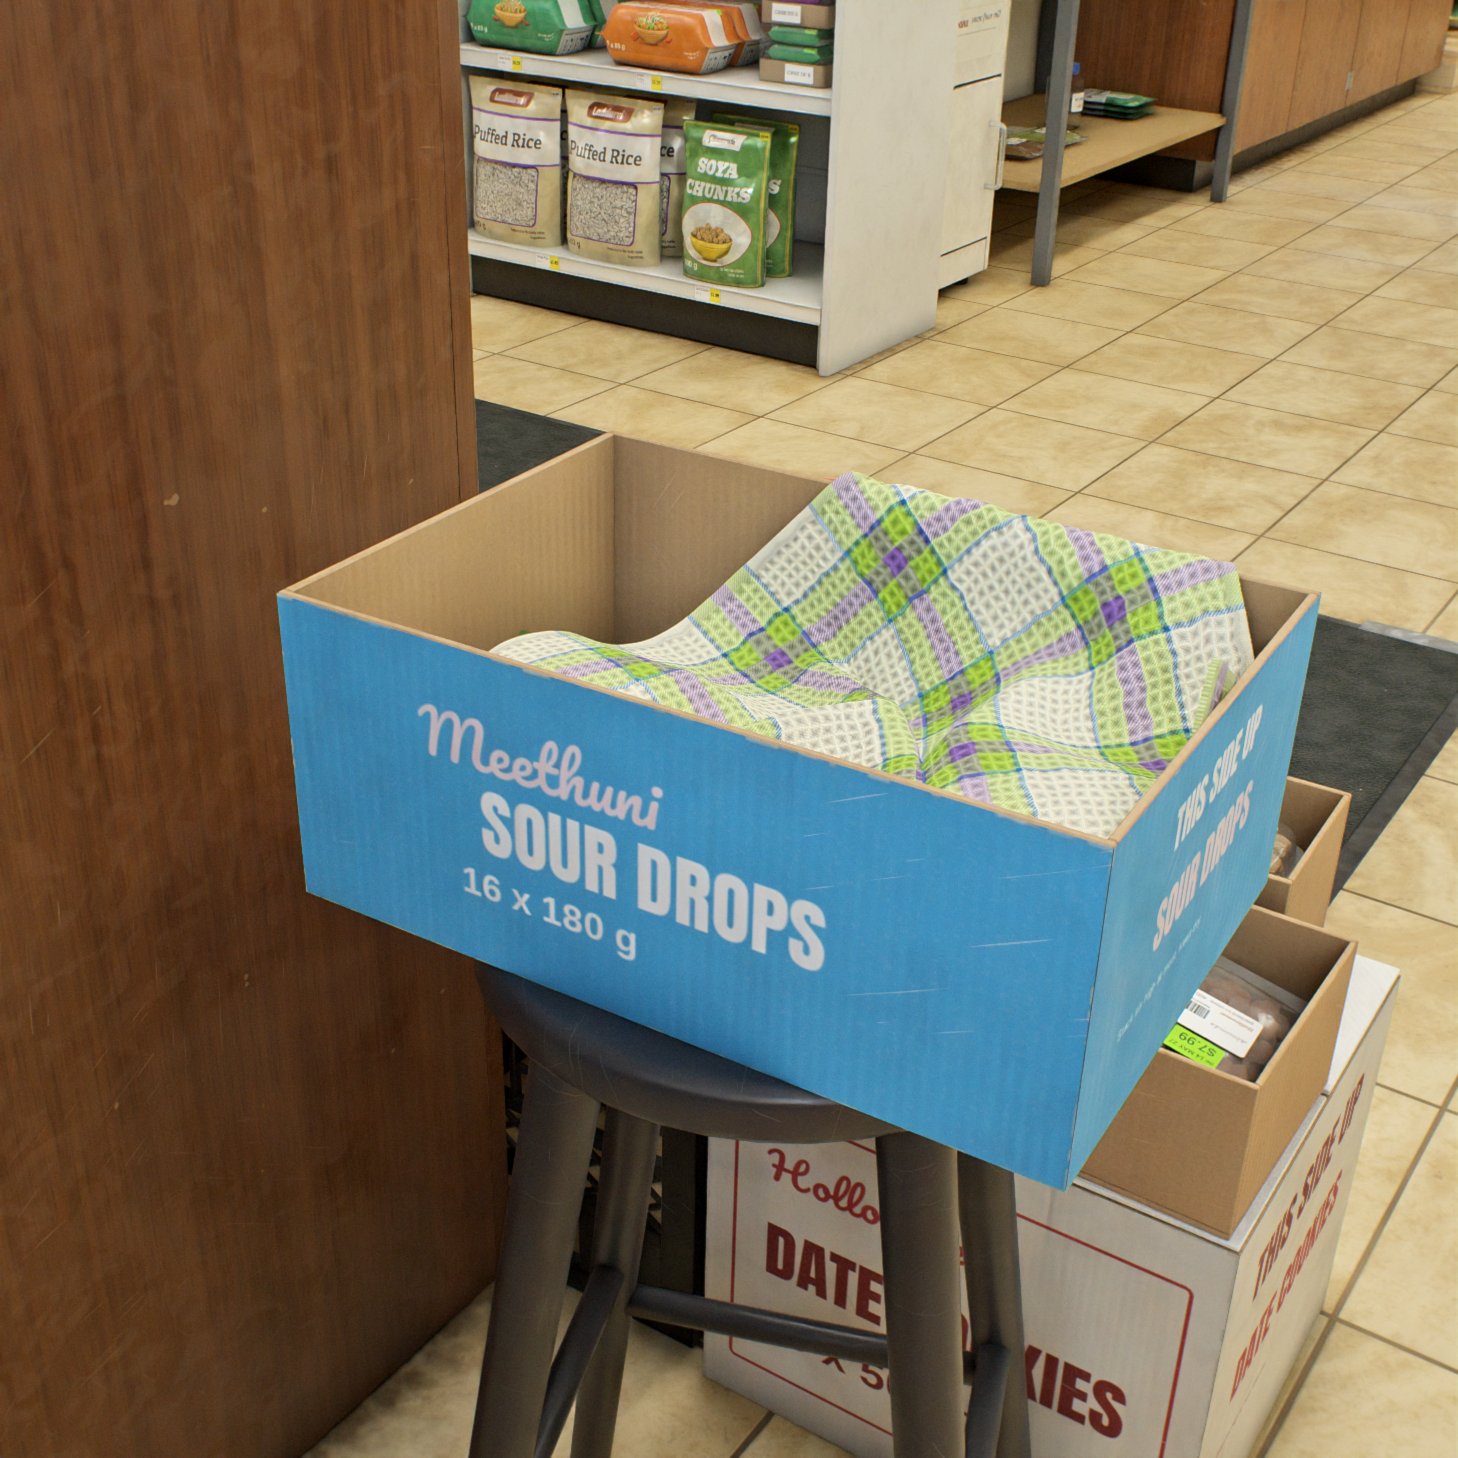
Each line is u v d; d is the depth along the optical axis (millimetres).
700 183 3534
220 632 1014
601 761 724
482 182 3834
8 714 911
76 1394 1090
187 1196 1123
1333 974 1106
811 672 910
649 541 984
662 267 3695
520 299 3912
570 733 726
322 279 1003
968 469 3093
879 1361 1134
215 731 1032
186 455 958
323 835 831
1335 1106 1213
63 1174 1031
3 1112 981
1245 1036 1103
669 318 3712
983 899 654
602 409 3323
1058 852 630
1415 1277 1483
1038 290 4102
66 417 890
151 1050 1061
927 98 3535
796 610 933
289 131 954
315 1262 1250
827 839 680
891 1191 797
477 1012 1327
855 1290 1250
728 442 3184
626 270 3680
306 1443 1302
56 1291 1052
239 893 1085
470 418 1137
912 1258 803
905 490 892
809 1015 720
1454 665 2461
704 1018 751
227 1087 1125
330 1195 1243
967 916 661
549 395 3385
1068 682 838
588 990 780
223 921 1081
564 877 760
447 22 1026
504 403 3340
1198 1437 1131
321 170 980
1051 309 3968
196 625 997
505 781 756
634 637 1016
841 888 686
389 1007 1238
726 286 3580
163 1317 1136
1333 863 1281
